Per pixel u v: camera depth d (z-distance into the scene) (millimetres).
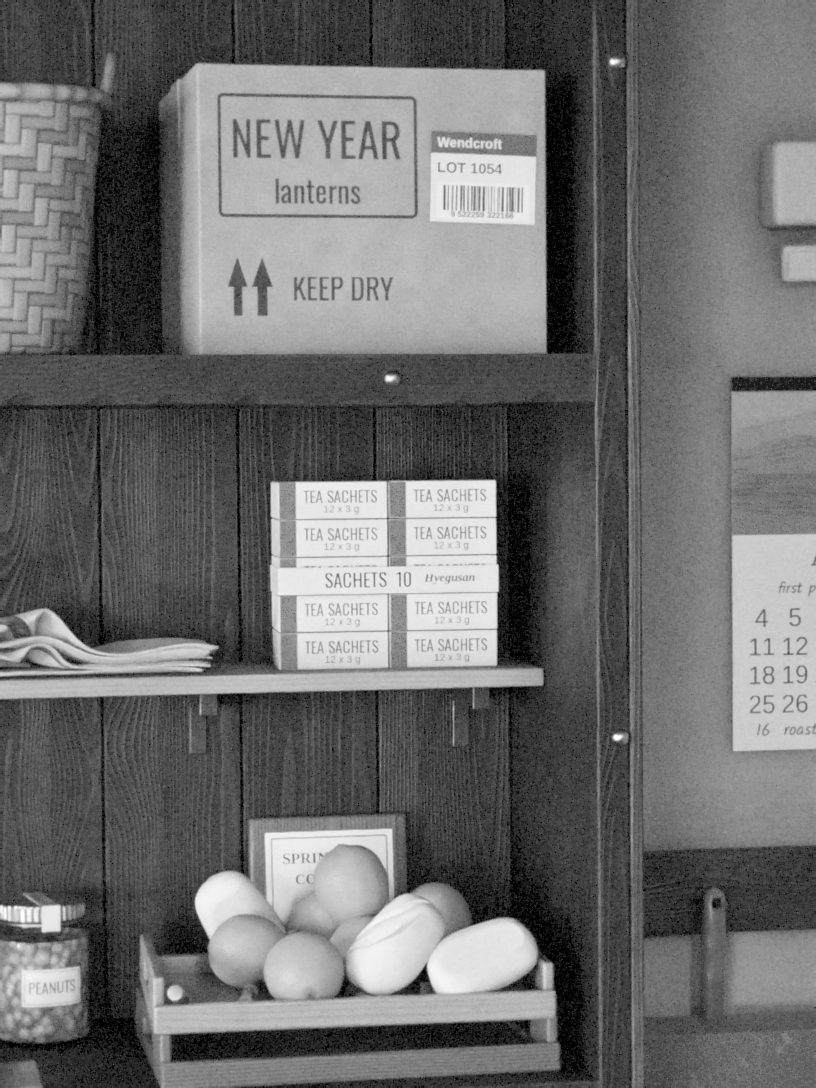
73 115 2300
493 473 2671
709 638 2730
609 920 2351
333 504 2535
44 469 2598
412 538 2547
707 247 2715
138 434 2611
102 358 2261
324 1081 2352
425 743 2669
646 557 2716
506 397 2320
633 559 2343
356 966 2388
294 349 2336
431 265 2358
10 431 2591
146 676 2481
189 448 2620
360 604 2543
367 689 2507
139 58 2599
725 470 2727
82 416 2602
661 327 2710
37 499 2598
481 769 2679
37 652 2497
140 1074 2392
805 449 2729
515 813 2673
